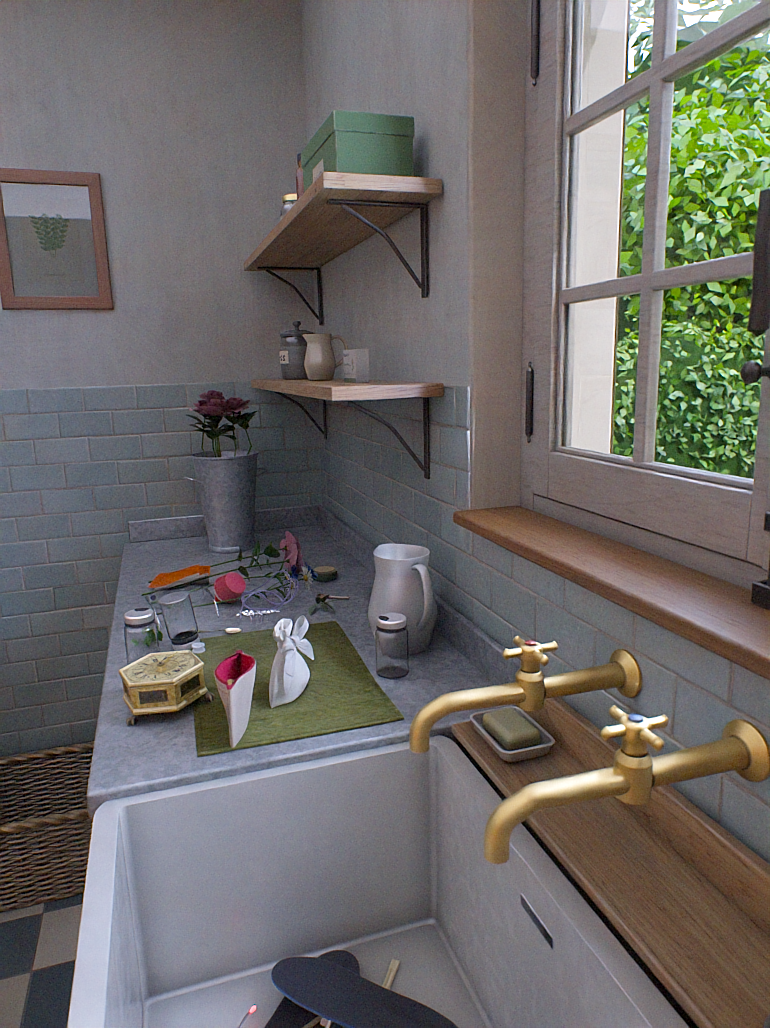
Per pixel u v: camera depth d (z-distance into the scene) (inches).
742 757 26.56
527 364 48.86
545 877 30.20
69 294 81.70
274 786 38.44
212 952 39.07
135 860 36.71
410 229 56.76
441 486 54.88
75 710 90.94
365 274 69.15
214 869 38.21
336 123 49.03
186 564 78.02
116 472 87.06
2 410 81.87
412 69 53.47
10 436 82.62
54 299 80.91
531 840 32.55
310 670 49.59
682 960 25.17
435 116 50.25
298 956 40.77
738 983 24.19
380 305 65.63
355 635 56.23
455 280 49.50
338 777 39.58
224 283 87.01
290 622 45.75
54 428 83.95
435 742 41.18
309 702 44.87
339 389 50.05
